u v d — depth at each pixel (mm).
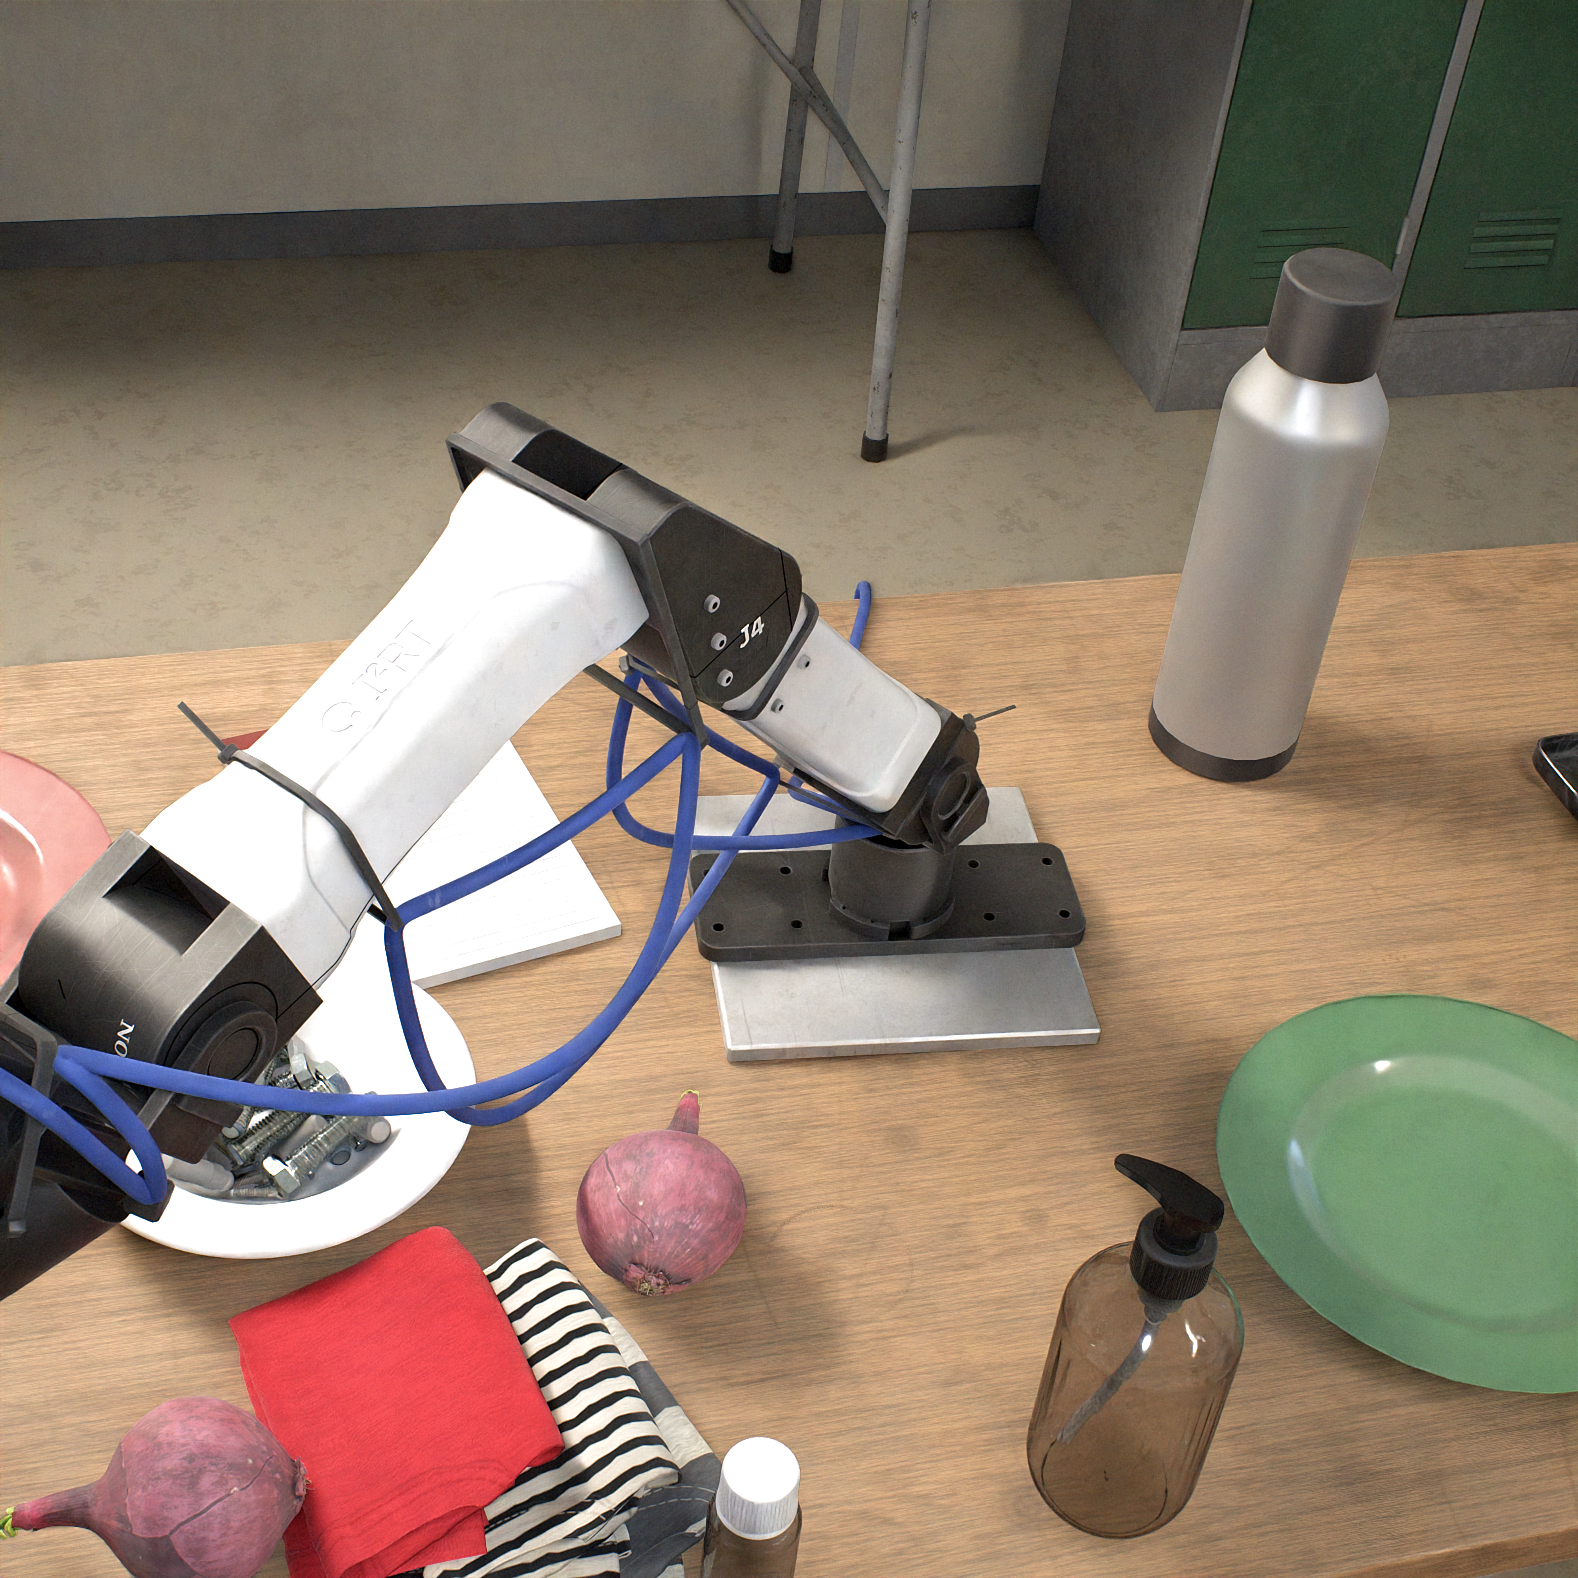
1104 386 3158
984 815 1177
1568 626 1509
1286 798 1354
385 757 792
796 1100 1148
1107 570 2835
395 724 796
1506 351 3199
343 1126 1050
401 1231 1068
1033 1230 1101
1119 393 3148
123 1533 891
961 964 1213
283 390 2972
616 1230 1014
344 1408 967
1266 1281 1090
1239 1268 1094
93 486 2780
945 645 1435
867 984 1196
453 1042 1102
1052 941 1224
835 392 3086
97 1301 1025
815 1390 1023
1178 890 1287
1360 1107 1171
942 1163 1126
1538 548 1574
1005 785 1341
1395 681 1448
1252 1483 1008
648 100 3209
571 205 3277
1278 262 3012
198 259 3192
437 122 3154
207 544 2714
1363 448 1223
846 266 3344
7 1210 731
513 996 1183
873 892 1193
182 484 2799
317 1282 1019
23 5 2923
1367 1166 1142
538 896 1228
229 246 3191
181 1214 1015
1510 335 3182
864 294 3288
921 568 2804
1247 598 1280
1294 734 1357
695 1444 981
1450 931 1282
